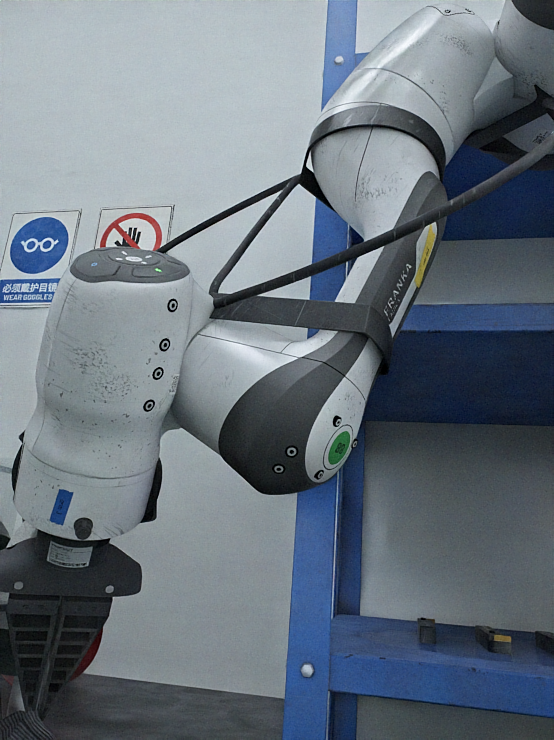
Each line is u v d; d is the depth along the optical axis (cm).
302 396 35.8
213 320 42.0
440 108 45.5
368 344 39.3
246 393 36.9
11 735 44.4
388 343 40.7
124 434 36.5
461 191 88.9
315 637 50.8
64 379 34.6
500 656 55.8
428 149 44.6
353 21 70.7
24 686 44.8
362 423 95.8
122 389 34.9
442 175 46.5
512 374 67.9
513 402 79.0
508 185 86.7
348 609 87.7
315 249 62.2
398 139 43.5
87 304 33.6
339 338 38.2
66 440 35.9
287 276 36.7
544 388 72.1
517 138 53.2
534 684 47.0
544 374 67.1
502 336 57.2
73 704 74.3
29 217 123.6
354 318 38.6
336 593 86.6
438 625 81.2
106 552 42.7
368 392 40.9
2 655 54.1
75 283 34.2
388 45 47.2
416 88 44.9
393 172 42.5
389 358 41.5
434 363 66.2
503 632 78.4
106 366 34.2
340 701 84.2
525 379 69.3
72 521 37.0
